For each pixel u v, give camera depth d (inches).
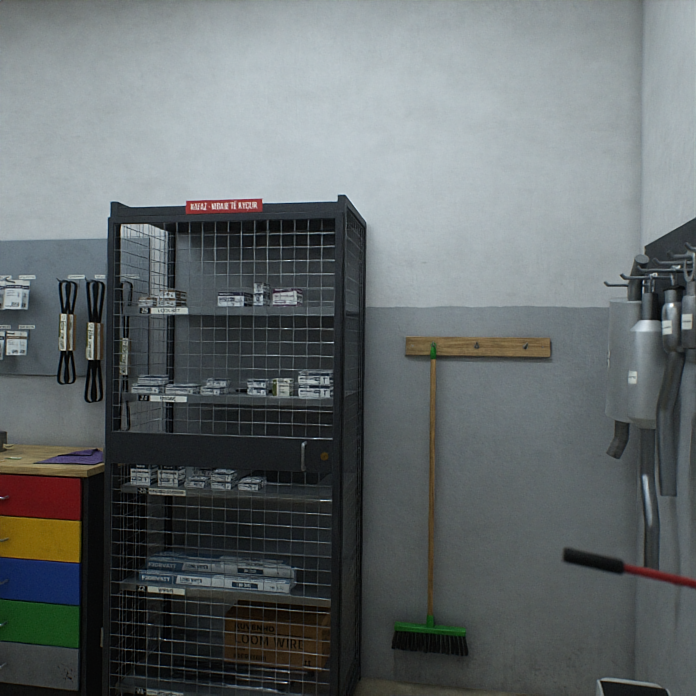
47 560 100.01
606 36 103.97
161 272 117.44
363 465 110.46
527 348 105.39
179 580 97.86
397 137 109.89
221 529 114.65
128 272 117.98
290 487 98.38
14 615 100.48
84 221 120.15
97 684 102.15
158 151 117.57
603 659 103.94
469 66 107.78
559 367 105.19
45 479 99.56
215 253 114.91
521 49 106.30
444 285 108.47
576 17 104.79
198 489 96.41
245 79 114.67
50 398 121.34
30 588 99.99
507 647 106.59
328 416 111.26
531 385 105.96
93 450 112.64
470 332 107.70
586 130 104.49
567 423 104.96
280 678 91.54
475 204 107.58
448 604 108.29
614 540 103.67
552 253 105.40
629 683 75.08
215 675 100.50
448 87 108.39
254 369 113.61
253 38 114.41
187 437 93.46
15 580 100.45
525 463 106.12
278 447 91.06
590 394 104.34
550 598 105.39
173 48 117.08
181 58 116.80
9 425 122.86
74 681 98.66
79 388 120.29
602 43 104.08
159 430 117.47
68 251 120.12
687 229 79.65
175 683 99.07
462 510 107.90
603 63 104.04
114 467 96.77
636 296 90.01
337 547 89.55
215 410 114.88
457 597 108.03
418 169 109.26
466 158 107.85
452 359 108.22
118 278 97.25
